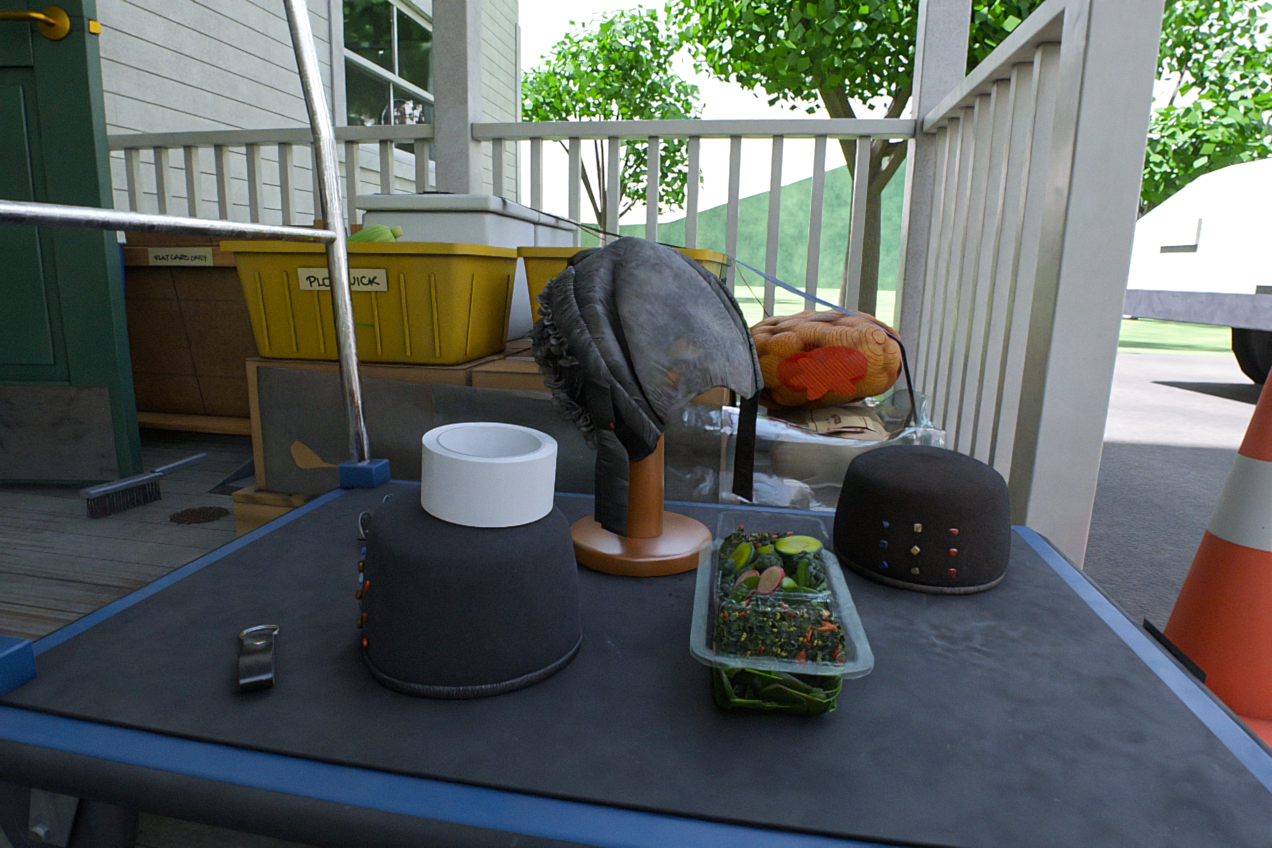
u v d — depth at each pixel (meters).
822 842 0.384
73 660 0.531
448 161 2.099
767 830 0.392
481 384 1.137
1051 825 0.391
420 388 1.160
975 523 0.676
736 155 1.996
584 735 0.465
